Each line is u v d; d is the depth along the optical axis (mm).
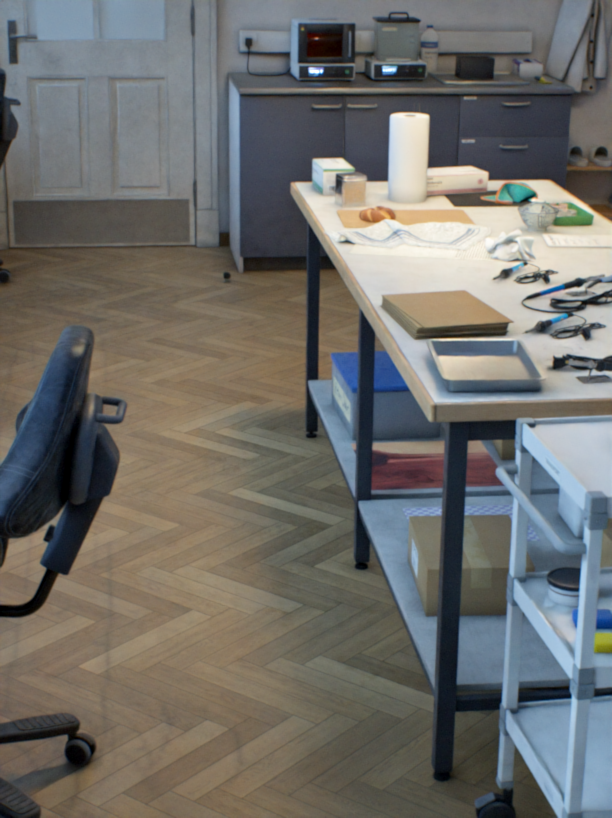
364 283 4047
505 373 3327
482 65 7988
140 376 6235
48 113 8111
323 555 4623
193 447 5474
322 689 3862
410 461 4757
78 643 4072
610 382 3282
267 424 5715
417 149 4993
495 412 3153
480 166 7834
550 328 3670
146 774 3486
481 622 3737
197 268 7952
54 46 8002
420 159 5009
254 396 6019
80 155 8203
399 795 3422
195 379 6209
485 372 3332
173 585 4412
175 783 3453
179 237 8403
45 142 8157
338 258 4315
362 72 8164
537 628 2973
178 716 3728
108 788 3430
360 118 7679
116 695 3818
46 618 4205
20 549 4630
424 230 4588
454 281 4082
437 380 3277
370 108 7670
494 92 7697
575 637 2887
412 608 3803
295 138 7670
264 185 7725
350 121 7678
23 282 7628
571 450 2888
